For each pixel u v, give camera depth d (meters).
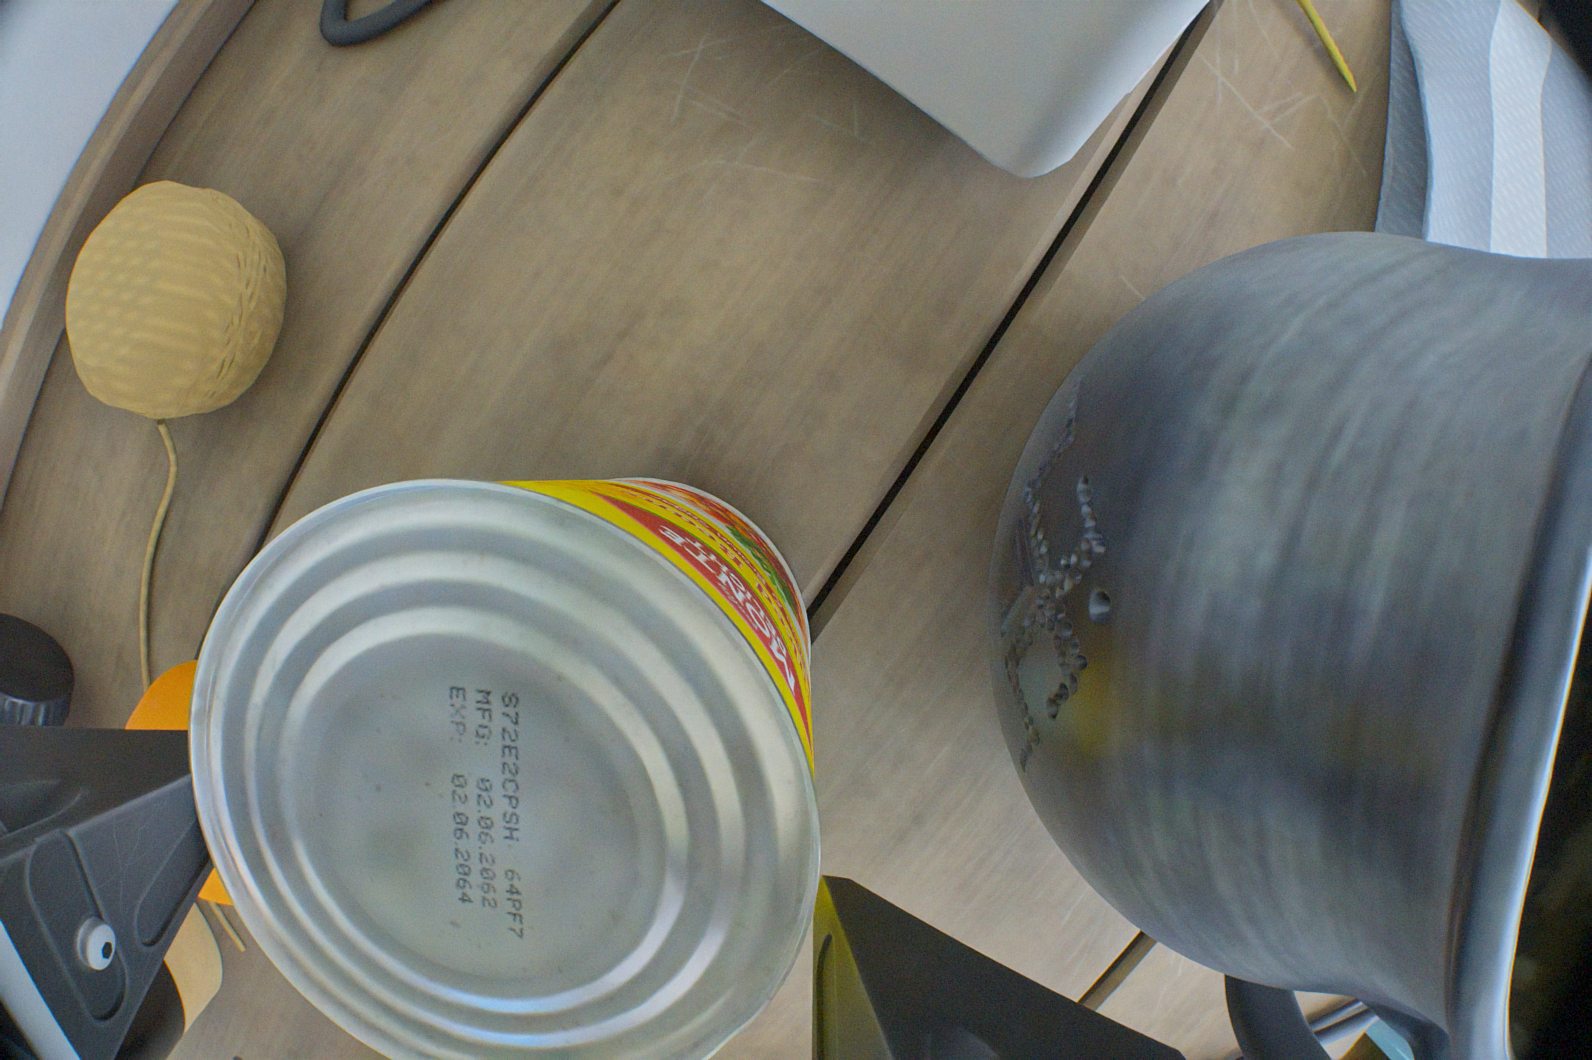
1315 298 0.085
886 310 0.176
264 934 0.083
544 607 0.080
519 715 0.081
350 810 0.083
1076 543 0.104
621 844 0.081
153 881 0.070
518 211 0.177
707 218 0.176
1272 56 0.168
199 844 0.083
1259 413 0.082
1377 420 0.069
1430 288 0.075
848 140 0.174
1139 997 0.181
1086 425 0.111
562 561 0.080
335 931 0.083
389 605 0.081
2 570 0.189
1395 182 0.166
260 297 0.160
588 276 0.178
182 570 0.185
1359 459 0.069
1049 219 0.173
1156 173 0.172
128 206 0.133
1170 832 0.087
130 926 0.064
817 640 0.180
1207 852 0.082
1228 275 0.102
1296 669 0.070
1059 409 0.126
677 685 0.080
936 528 0.178
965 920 0.182
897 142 0.174
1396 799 0.055
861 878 0.182
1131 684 0.091
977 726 0.179
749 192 0.175
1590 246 0.158
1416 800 0.052
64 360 0.185
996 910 0.181
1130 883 0.098
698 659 0.080
